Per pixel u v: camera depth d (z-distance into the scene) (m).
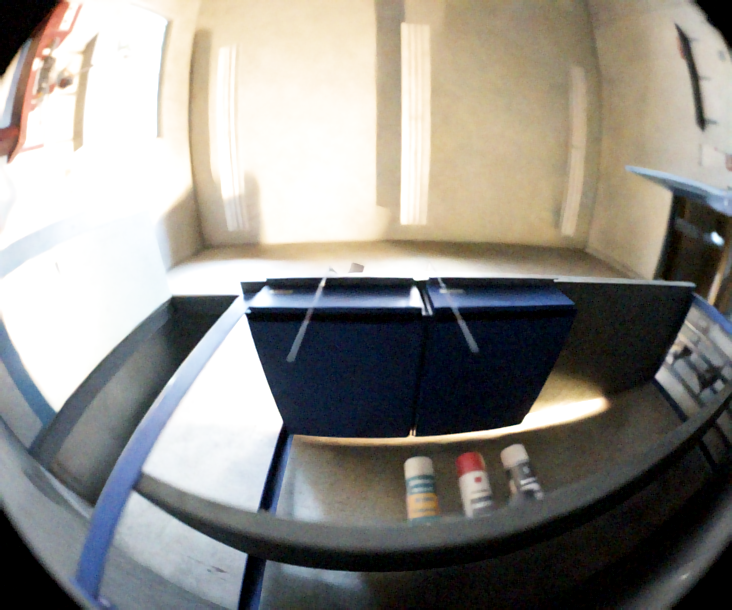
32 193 0.657
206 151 2.959
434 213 3.478
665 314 0.781
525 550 0.489
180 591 0.242
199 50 2.141
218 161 3.049
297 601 0.373
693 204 3.888
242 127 2.851
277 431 0.994
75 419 0.830
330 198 3.380
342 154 3.106
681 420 0.651
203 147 2.925
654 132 1.643
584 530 0.473
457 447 0.931
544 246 3.665
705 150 0.911
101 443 1.336
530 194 3.296
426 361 0.666
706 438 0.475
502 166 3.134
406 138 2.490
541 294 0.648
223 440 0.909
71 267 0.939
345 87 2.677
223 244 3.643
